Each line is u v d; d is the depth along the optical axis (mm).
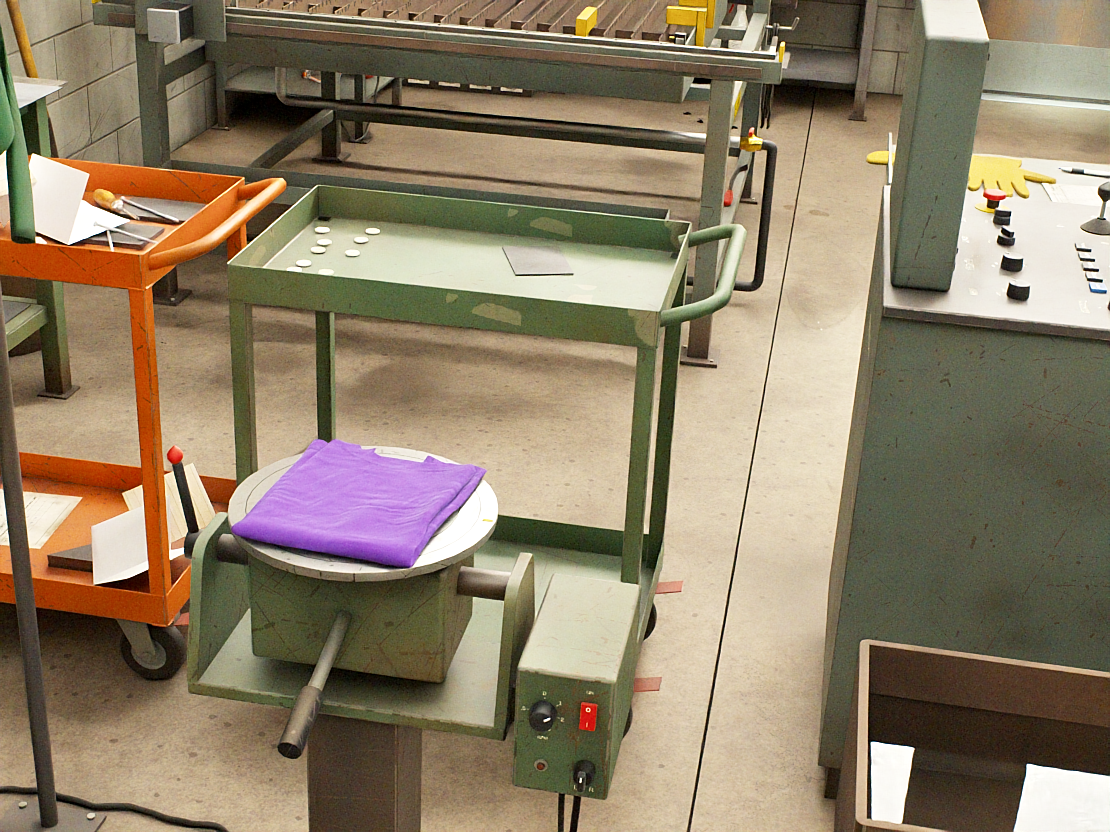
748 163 5664
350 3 4564
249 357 2613
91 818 2595
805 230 5634
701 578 3406
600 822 2664
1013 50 7572
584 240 2897
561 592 1963
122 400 4086
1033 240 2649
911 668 2059
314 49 4474
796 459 3954
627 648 1894
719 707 2979
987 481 2431
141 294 2593
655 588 3030
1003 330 2329
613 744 1862
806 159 6487
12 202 2106
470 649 2037
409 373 4327
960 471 2432
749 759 2839
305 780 2728
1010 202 2843
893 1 7435
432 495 1896
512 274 2733
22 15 4914
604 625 1899
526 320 2485
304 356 4400
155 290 4718
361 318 4677
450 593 1871
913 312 2333
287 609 1886
